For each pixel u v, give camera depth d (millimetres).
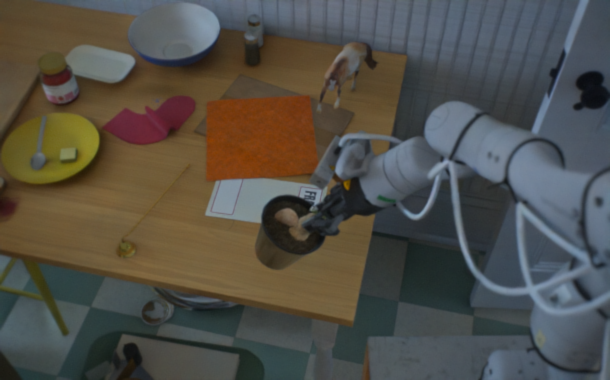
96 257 1312
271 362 1978
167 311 2069
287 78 1635
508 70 1688
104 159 1470
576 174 625
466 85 1755
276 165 1454
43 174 1431
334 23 1697
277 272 1292
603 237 592
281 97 1584
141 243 1333
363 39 1715
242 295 1261
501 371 914
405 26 1656
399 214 2198
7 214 1375
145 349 1492
